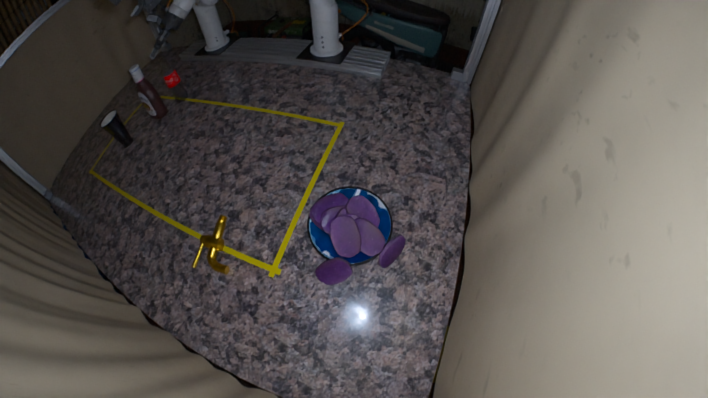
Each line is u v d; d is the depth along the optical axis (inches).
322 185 23.93
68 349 4.61
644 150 4.48
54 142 21.57
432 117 29.12
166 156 25.41
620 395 2.60
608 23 5.58
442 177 24.84
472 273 18.05
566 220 8.57
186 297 17.84
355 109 29.25
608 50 5.90
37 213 12.90
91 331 7.41
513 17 17.99
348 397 14.96
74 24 16.63
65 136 23.92
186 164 24.83
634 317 3.47
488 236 16.97
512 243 13.24
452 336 16.36
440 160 25.89
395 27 56.98
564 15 9.00
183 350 15.02
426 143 26.98
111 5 22.45
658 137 3.81
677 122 2.94
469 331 14.06
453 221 22.48
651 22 3.04
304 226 21.83
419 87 32.04
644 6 3.07
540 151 11.81
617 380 3.00
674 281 2.48
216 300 18.06
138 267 18.53
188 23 67.97
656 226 3.62
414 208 23.03
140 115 29.64
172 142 26.54
